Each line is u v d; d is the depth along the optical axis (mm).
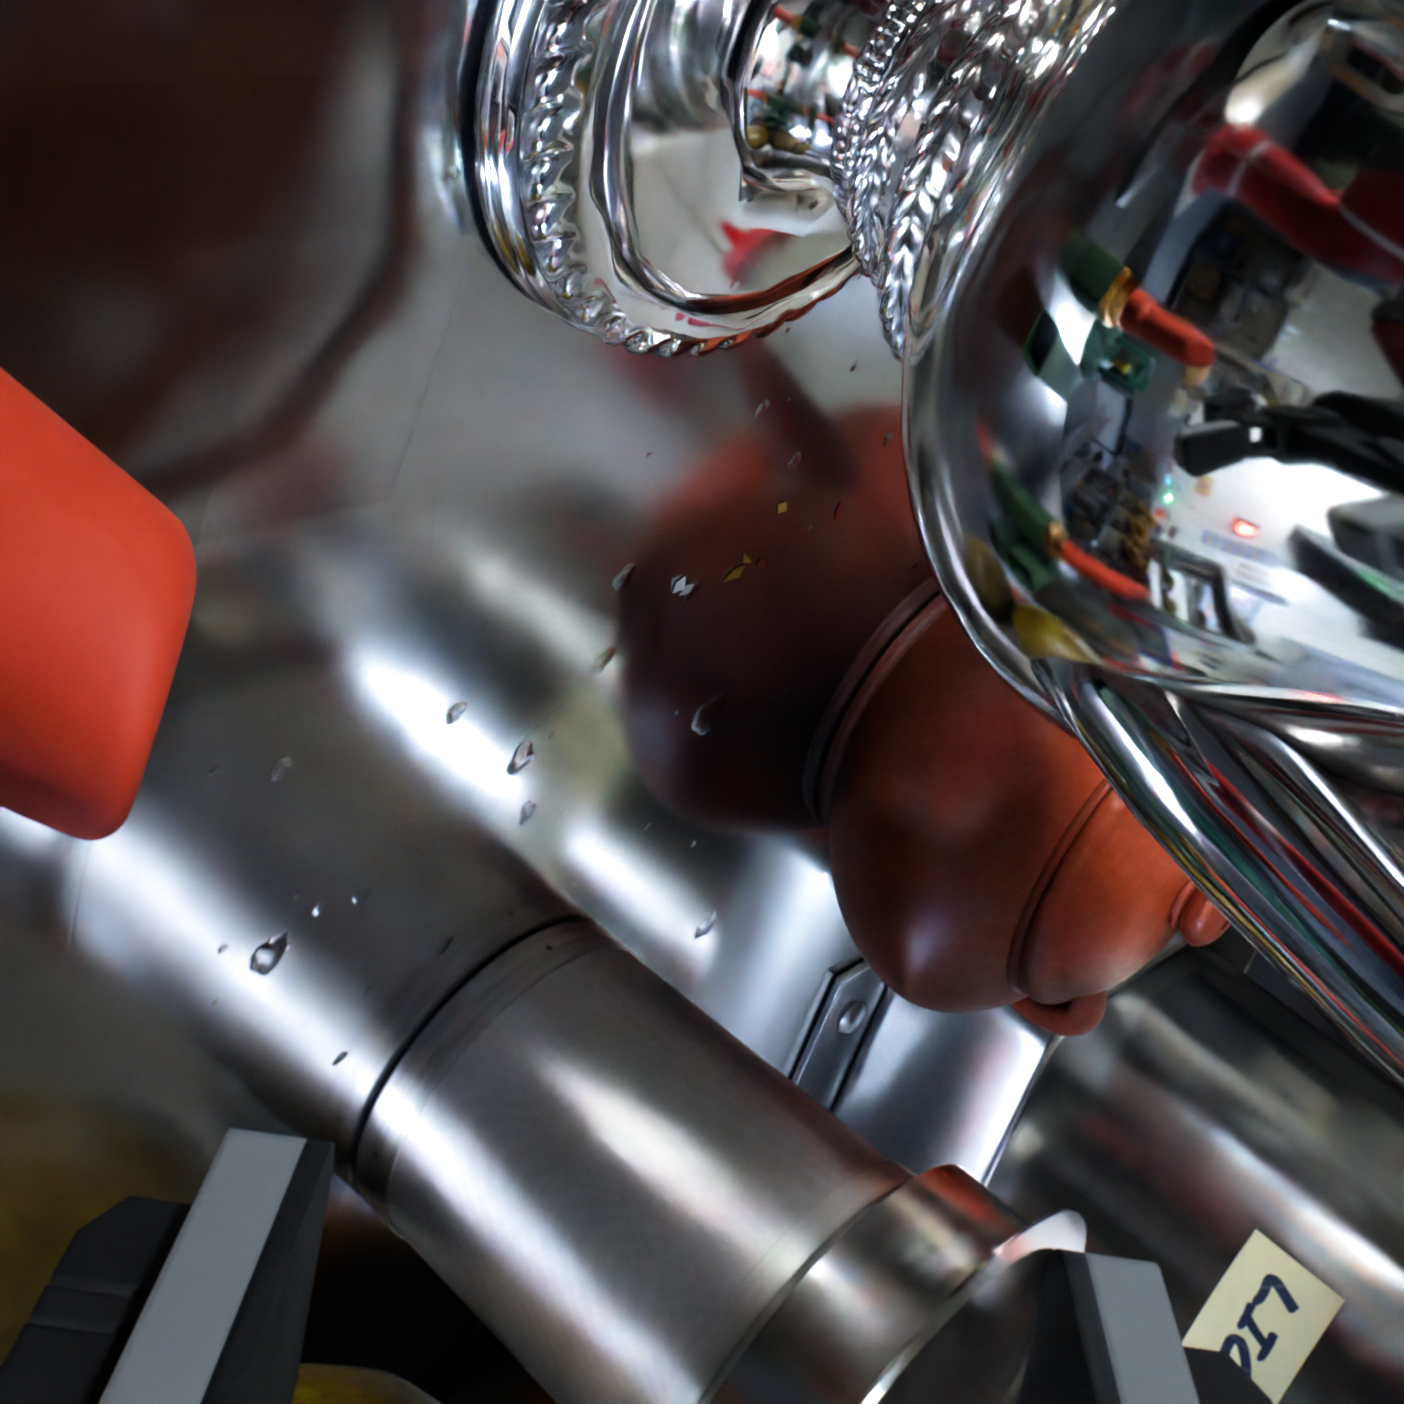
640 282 325
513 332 308
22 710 130
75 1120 318
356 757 328
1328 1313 498
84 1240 151
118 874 300
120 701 130
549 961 387
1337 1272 503
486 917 378
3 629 131
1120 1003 542
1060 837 421
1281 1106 527
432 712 337
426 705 335
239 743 306
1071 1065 533
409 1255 415
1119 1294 160
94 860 295
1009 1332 393
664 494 357
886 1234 350
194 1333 137
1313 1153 519
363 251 278
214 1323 138
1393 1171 519
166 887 309
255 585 293
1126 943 433
